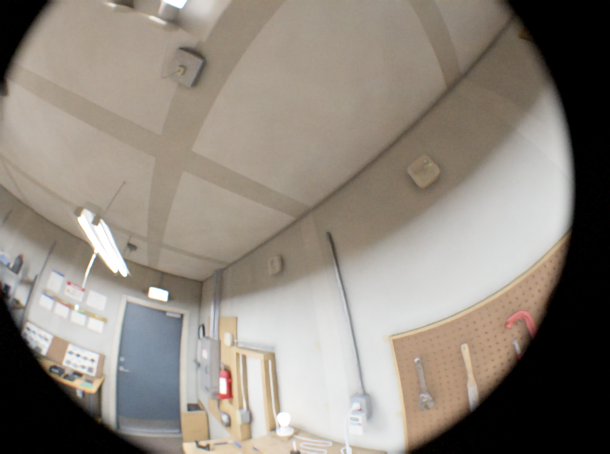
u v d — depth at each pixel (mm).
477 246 288
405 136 679
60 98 322
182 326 1731
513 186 216
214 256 1559
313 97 571
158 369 1083
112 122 509
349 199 854
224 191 894
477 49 294
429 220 475
